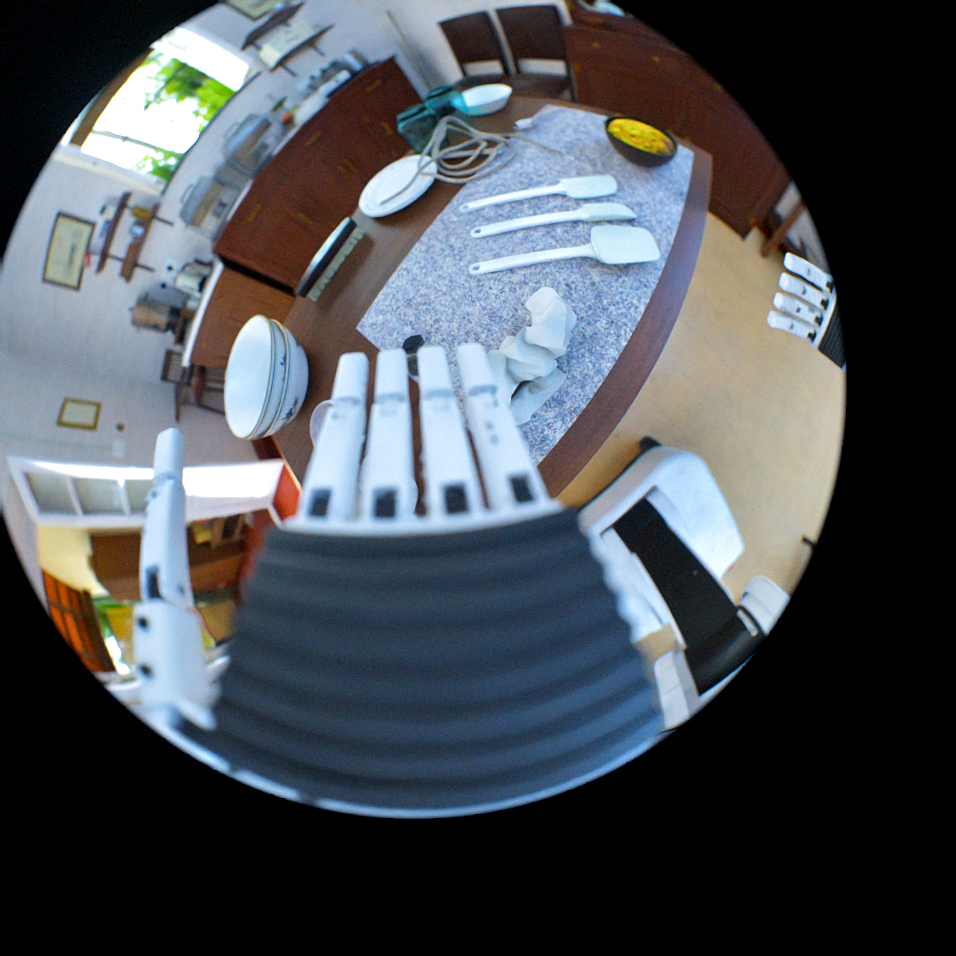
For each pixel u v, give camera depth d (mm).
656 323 180
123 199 435
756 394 346
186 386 1651
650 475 404
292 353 356
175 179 685
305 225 1255
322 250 407
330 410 97
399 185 384
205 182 711
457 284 307
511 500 59
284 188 991
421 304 331
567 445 221
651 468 418
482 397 96
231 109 582
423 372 106
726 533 211
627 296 198
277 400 336
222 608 1986
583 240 226
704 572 128
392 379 104
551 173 248
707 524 264
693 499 312
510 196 272
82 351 672
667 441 608
